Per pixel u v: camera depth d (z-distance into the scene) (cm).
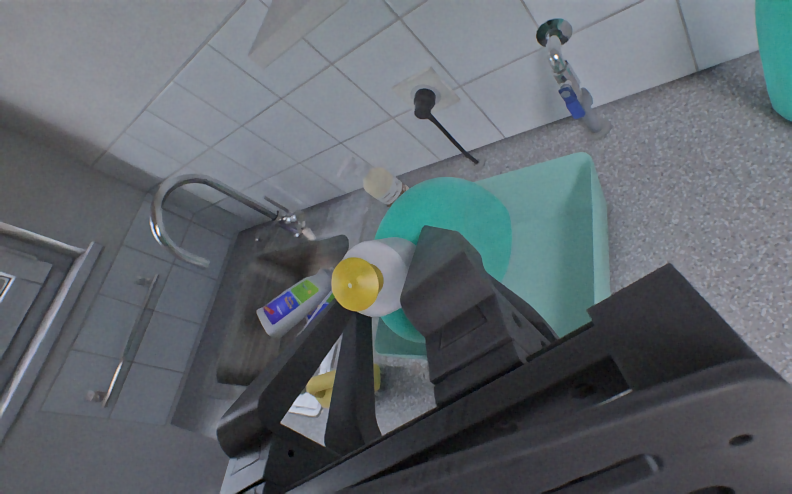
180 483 121.4
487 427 7.3
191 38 68.7
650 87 61.9
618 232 56.5
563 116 70.3
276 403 11.8
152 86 81.5
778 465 5.5
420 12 57.2
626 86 62.5
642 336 6.2
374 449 8.5
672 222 52.4
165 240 87.8
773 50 41.7
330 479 8.8
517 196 62.8
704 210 50.6
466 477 5.4
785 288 42.7
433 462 5.6
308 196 111.7
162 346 123.1
